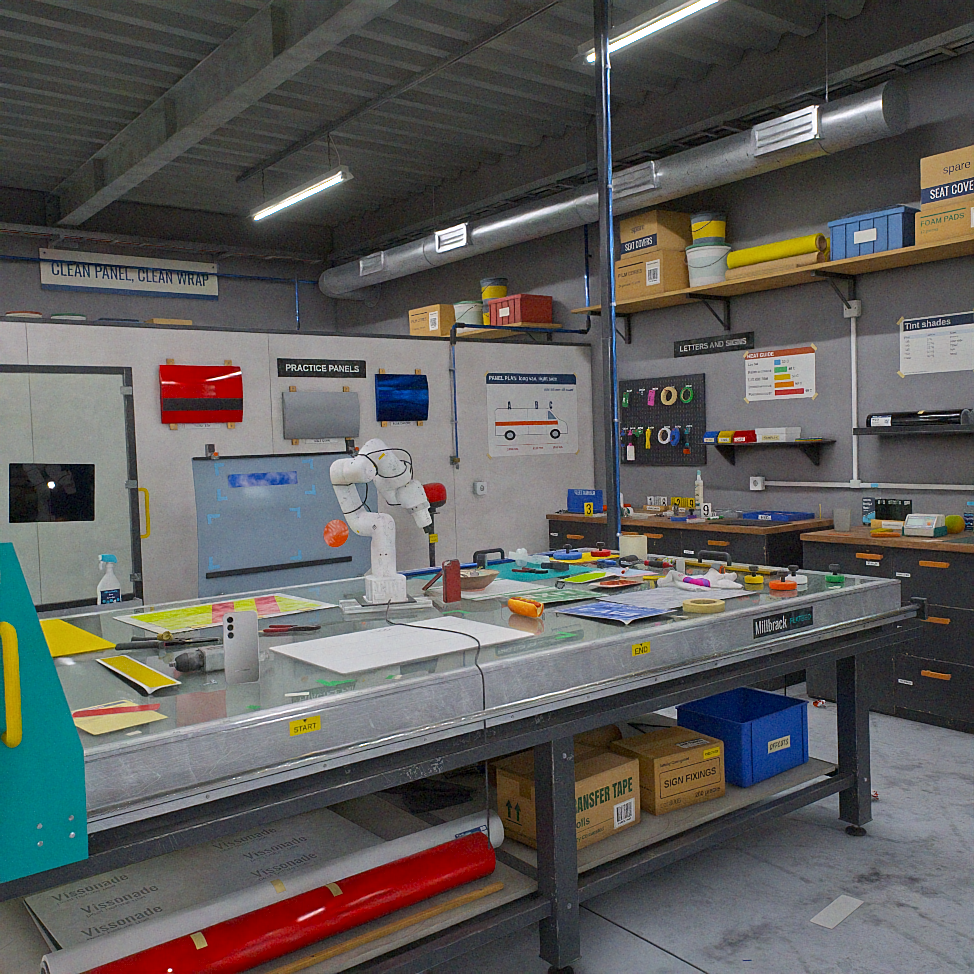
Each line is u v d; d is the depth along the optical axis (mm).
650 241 6264
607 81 4556
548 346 7021
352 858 2577
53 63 5759
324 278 9167
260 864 2773
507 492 6810
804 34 5689
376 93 6390
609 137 4568
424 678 2222
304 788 2002
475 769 3511
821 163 5673
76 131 7063
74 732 1676
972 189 4668
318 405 5848
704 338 6412
